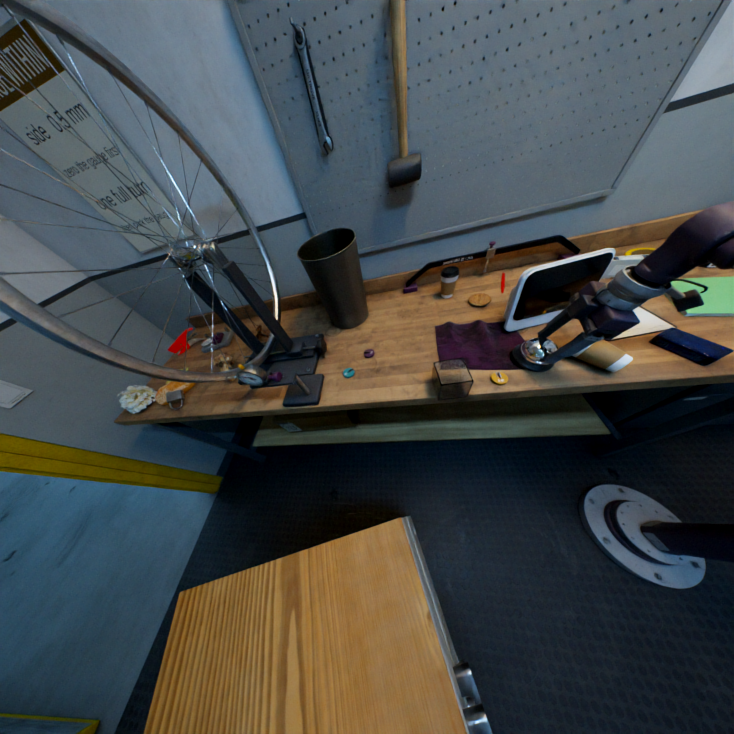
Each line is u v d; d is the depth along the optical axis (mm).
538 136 529
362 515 1138
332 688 349
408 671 341
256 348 701
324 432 1302
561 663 722
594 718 650
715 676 648
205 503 1391
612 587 797
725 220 237
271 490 1342
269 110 507
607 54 433
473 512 1036
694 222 257
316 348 694
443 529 1021
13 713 965
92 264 870
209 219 719
